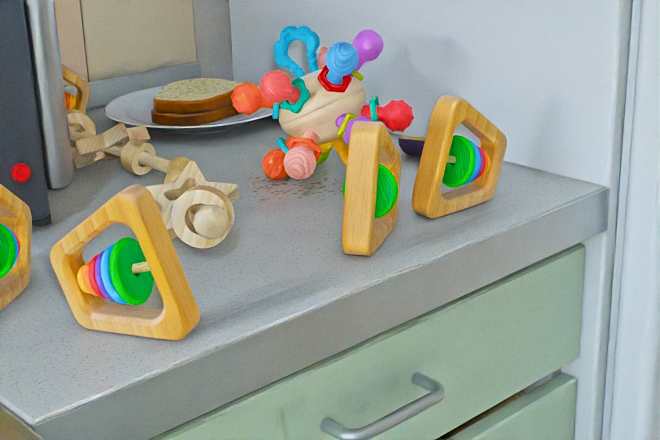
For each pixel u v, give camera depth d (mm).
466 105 839
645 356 940
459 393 871
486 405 902
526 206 877
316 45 918
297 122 910
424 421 847
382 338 788
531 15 935
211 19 1328
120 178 976
